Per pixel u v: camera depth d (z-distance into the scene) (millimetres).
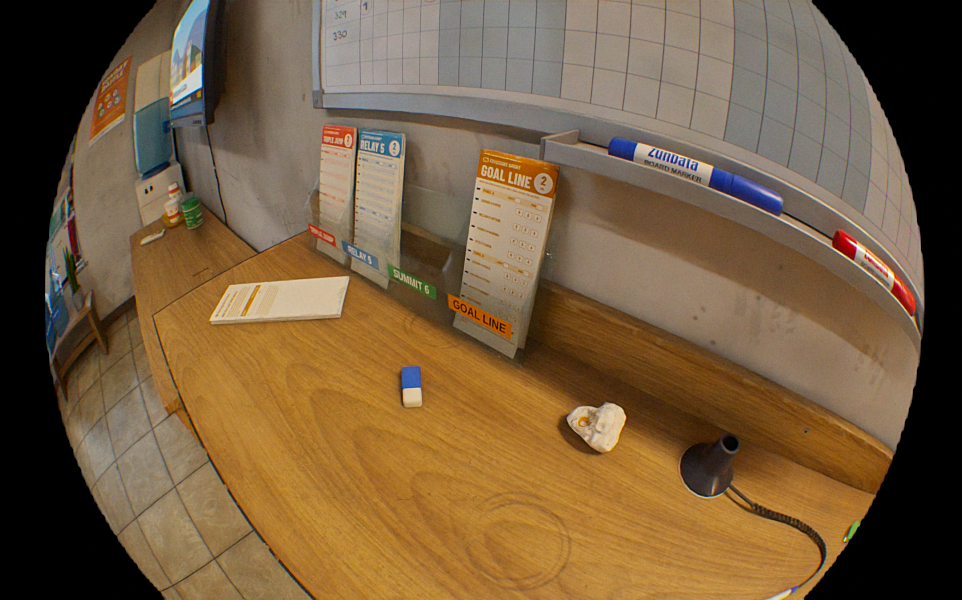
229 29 593
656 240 297
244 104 668
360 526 236
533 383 365
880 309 162
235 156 823
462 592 199
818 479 228
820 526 175
